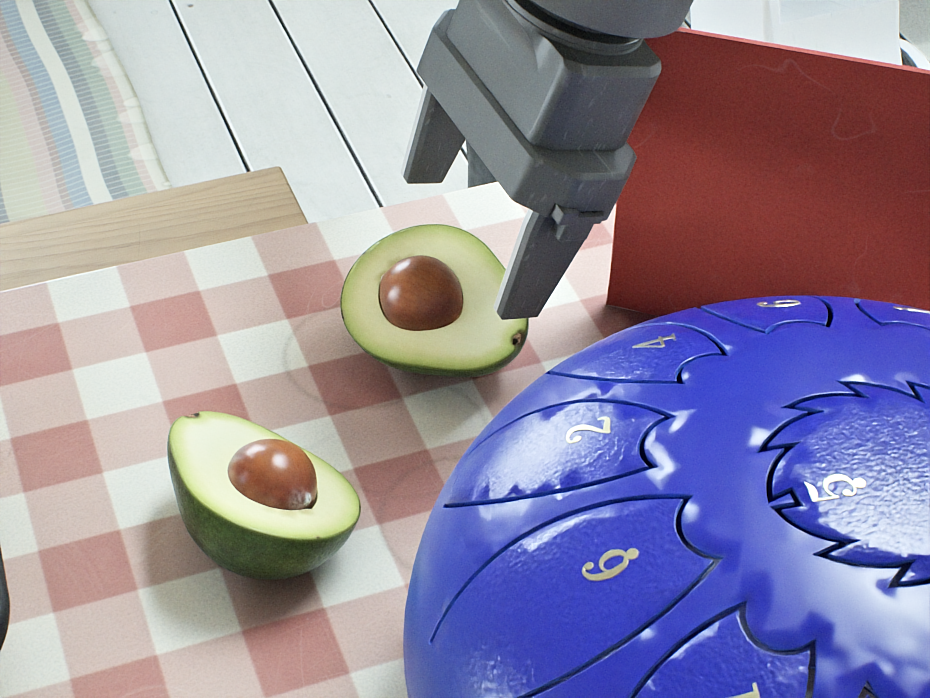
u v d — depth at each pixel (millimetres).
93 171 2115
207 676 665
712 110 733
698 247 785
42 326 812
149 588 697
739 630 493
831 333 588
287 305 824
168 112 2225
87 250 1320
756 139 736
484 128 693
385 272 782
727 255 783
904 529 509
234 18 2392
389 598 694
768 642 489
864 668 482
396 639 679
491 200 886
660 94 735
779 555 505
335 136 2190
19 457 749
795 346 579
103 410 771
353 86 2272
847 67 699
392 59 2320
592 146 684
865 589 496
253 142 2179
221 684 662
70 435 759
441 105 718
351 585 699
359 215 876
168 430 762
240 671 667
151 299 827
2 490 735
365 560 709
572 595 517
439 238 783
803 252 769
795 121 724
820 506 515
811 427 540
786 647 487
